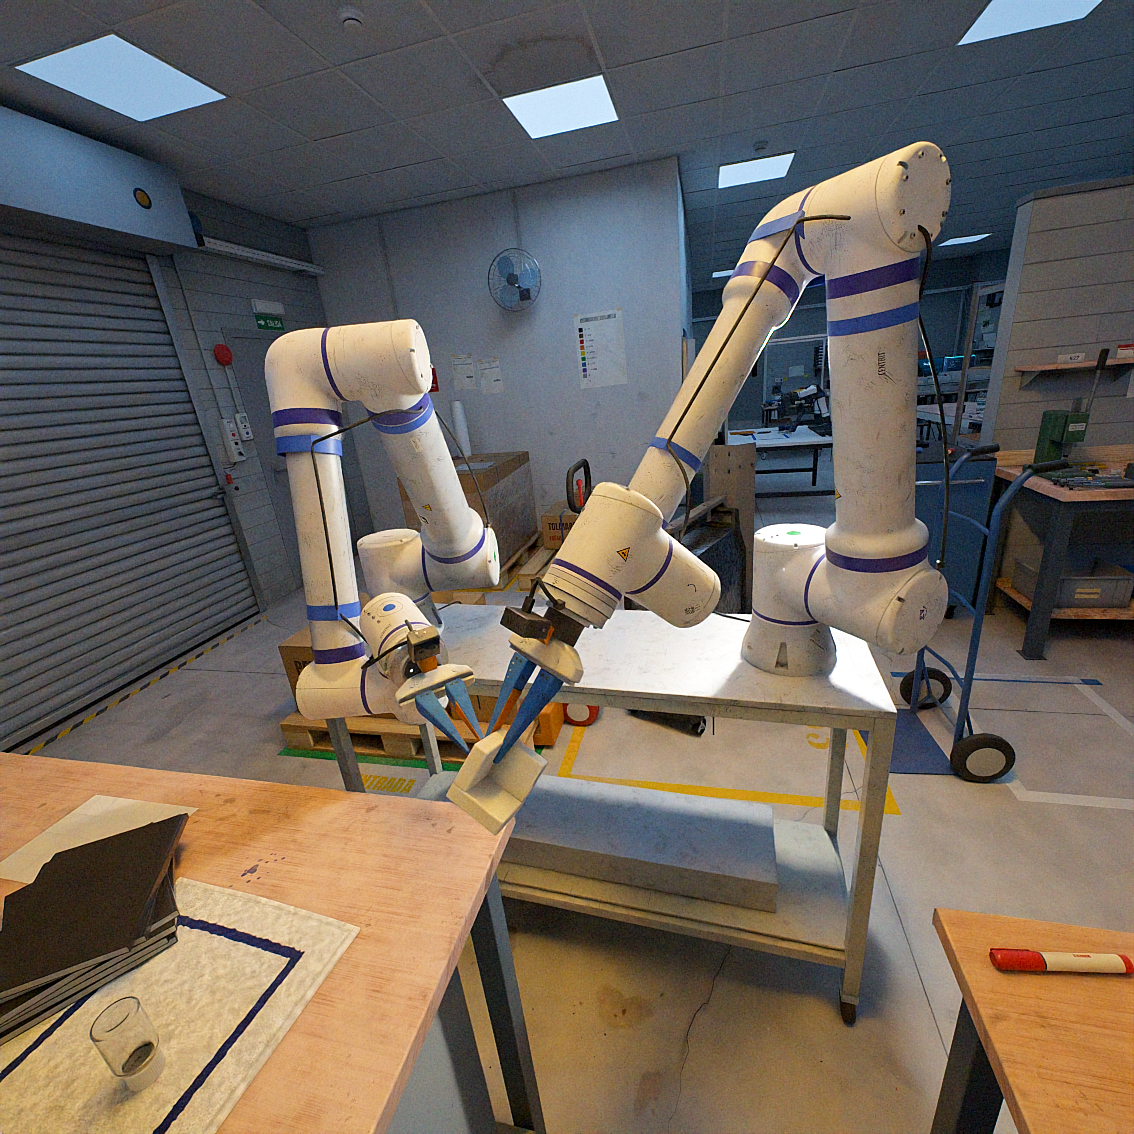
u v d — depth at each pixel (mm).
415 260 4654
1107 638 2732
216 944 673
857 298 731
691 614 729
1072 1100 488
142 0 2001
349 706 924
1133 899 1485
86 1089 539
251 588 4136
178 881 770
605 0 2247
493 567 1390
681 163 4128
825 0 2387
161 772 1018
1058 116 3949
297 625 3894
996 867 1612
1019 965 585
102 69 2352
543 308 4551
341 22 2171
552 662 638
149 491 3389
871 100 3393
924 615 906
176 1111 515
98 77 2404
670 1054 1249
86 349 3043
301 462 892
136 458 3308
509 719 2266
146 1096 529
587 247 4310
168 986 629
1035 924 636
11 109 2444
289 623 3944
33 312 2812
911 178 646
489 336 4737
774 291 794
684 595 707
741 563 2540
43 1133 509
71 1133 506
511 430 4995
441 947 647
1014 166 5019
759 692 1072
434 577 1363
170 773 1013
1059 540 2418
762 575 1107
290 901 727
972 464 2696
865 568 878
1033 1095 494
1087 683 2400
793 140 3908
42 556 2843
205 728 2731
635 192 4101
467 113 3056
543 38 2455
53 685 2883
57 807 952
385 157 3516
